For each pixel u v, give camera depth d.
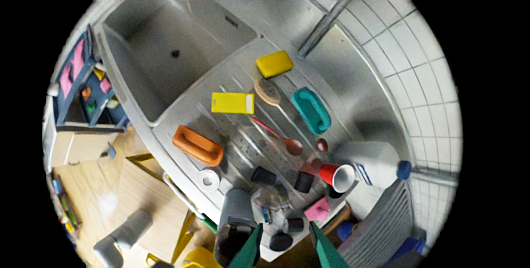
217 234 0.222
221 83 0.432
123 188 0.484
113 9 0.357
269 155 0.449
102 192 1.142
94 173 1.128
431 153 0.210
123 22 0.497
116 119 0.938
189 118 0.423
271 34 0.439
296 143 0.443
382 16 0.147
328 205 0.447
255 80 0.438
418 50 0.126
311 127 0.414
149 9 0.573
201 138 0.387
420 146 0.248
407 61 0.169
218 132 0.435
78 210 1.059
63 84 0.308
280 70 0.406
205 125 0.431
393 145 0.344
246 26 0.444
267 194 0.446
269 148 0.448
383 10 0.134
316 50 0.379
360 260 0.337
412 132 0.261
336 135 0.468
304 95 0.379
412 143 0.277
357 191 0.905
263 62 0.399
